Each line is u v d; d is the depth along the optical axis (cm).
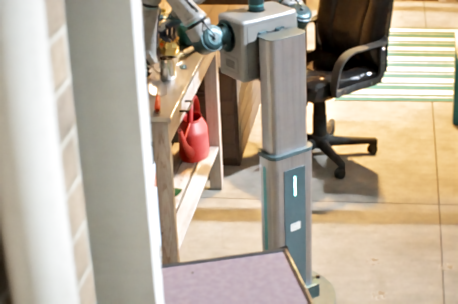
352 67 548.5
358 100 647.3
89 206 149.4
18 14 93.3
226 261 268.7
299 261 416.1
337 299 441.8
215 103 522.3
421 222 500.4
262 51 379.4
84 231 139.0
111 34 137.8
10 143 98.0
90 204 149.2
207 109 524.3
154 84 433.7
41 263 103.6
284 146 393.8
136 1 137.8
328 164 565.0
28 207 100.9
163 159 413.3
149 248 150.7
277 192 397.7
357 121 617.5
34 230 102.0
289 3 403.8
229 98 552.7
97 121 143.5
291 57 381.6
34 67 96.0
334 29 567.0
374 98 648.9
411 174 549.2
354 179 546.9
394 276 456.4
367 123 614.2
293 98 388.6
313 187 540.5
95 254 152.6
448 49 729.3
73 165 133.5
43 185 100.7
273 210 401.0
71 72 141.0
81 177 147.6
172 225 425.2
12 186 100.0
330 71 551.1
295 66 384.1
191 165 512.8
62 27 127.3
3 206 101.6
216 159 535.1
